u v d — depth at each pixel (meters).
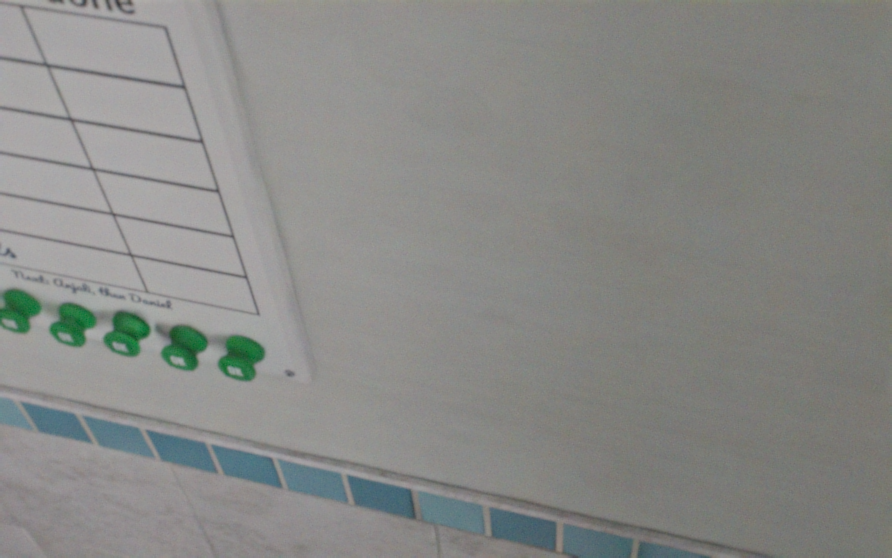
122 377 0.796
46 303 0.712
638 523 0.762
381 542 0.883
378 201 0.568
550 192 0.529
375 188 0.561
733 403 0.623
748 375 0.600
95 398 0.834
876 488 0.652
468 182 0.539
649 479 0.713
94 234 0.635
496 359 0.652
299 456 0.809
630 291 0.571
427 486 0.790
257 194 0.569
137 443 0.862
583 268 0.566
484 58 0.475
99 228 0.629
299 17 0.485
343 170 0.556
